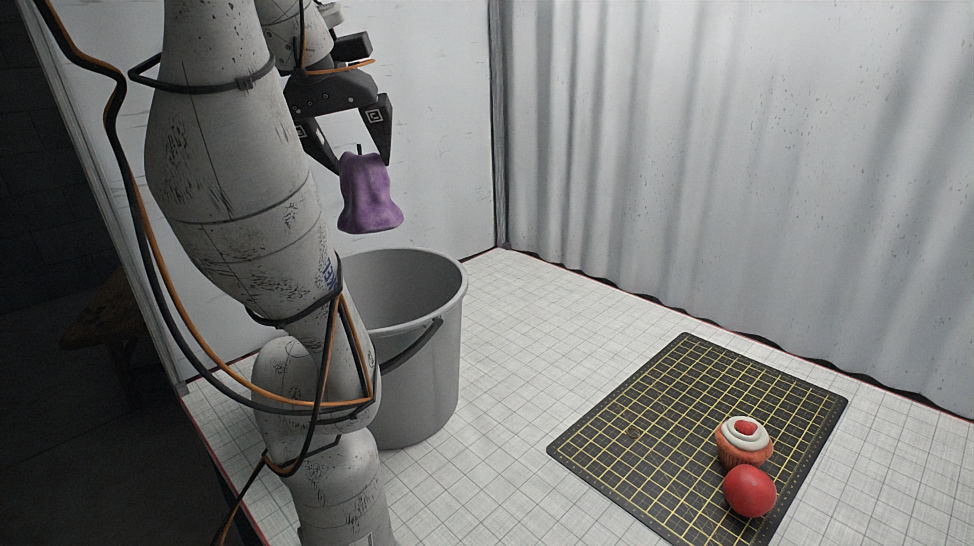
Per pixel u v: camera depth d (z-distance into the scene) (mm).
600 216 1192
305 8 530
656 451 748
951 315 776
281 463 450
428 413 759
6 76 2385
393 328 642
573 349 992
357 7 974
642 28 965
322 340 373
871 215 806
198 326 936
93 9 706
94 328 1633
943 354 800
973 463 712
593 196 1184
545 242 1342
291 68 557
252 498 700
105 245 2862
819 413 807
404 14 1042
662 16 926
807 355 941
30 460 1705
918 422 786
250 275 313
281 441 446
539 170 1292
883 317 842
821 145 824
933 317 787
